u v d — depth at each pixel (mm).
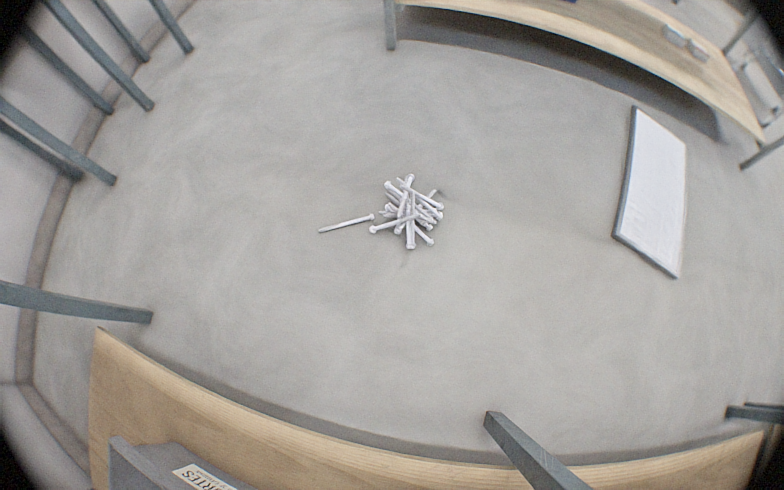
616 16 726
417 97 848
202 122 879
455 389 627
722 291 627
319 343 669
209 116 884
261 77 917
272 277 717
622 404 578
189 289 717
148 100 893
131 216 795
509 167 771
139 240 768
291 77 904
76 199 848
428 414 614
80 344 675
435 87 858
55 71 592
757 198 708
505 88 851
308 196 772
